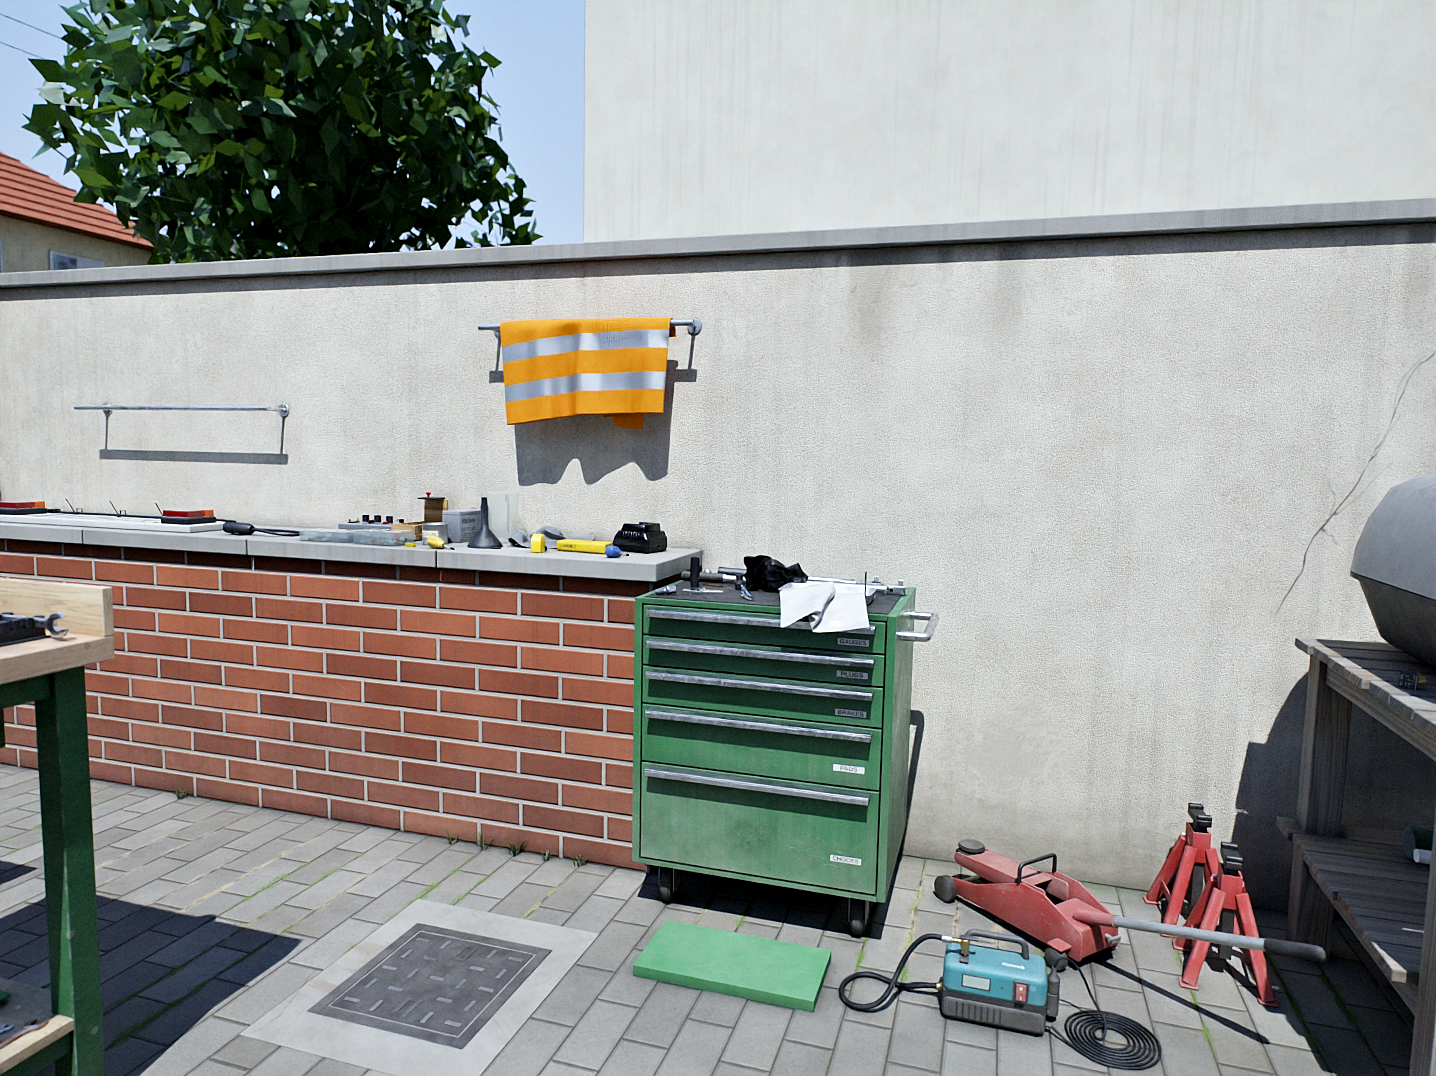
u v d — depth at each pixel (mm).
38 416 3419
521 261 2736
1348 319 2140
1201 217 2186
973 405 2410
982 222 2335
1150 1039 1775
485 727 2542
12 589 1515
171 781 2913
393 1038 1736
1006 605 2430
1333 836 2037
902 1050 1732
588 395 2618
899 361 2457
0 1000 1508
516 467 2834
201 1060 1665
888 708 1994
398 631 2601
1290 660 2240
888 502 2500
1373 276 2118
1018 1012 1780
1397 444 2133
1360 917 1677
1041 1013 1768
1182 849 2253
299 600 2696
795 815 2081
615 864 2458
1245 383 2216
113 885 2310
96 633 1467
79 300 3307
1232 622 2271
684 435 2659
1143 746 2359
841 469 2530
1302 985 1974
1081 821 2422
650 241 2606
